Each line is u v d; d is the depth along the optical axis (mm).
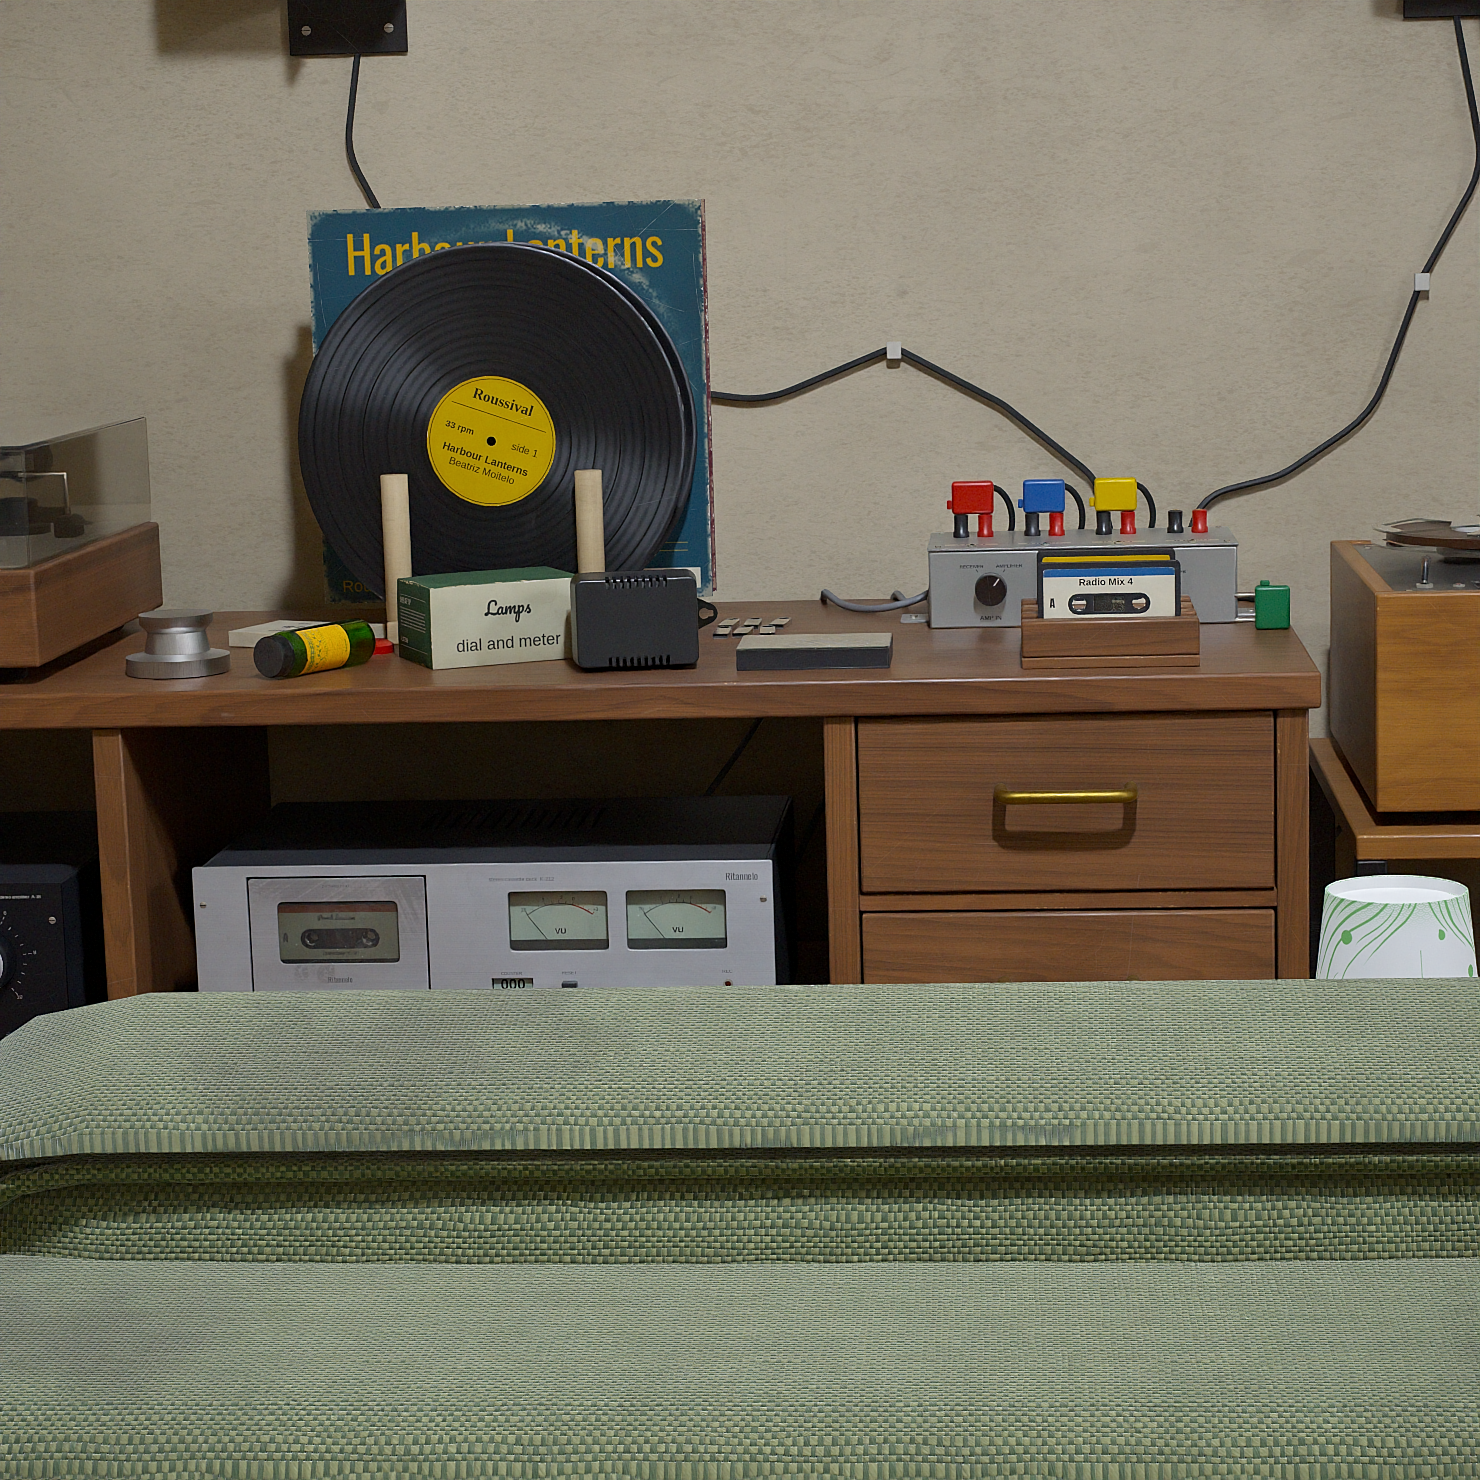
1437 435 2811
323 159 2850
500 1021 809
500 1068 785
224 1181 777
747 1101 768
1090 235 2808
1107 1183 762
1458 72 2762
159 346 2888
